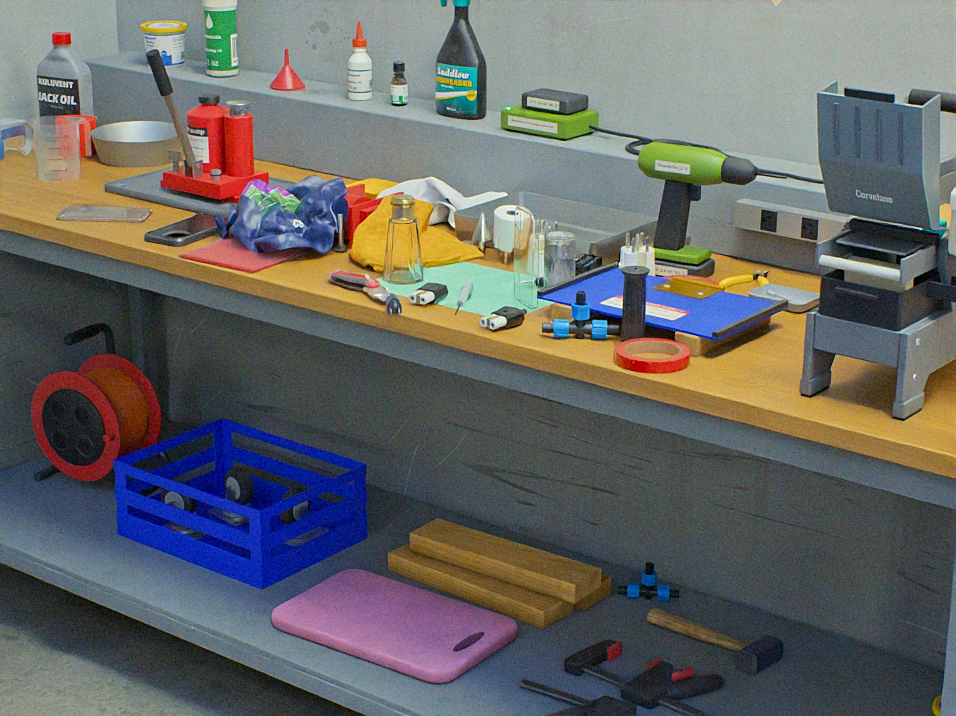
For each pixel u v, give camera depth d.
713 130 3.429
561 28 3.577
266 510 3.614
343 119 3.741
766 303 2.915
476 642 3.396
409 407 4.066
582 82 3.578
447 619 3.479
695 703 3.254
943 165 2.814
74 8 4.223
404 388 4.061
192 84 3.977
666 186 3.120
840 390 2.657
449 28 3.741
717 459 3.606
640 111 3.515
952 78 3.124
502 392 3.894
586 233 3.393
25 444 4.371
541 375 2.863
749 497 3.583
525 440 3.888
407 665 3.326
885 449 2.494
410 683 3.313
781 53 3.306
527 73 3.652
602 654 3.376
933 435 2.499
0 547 3.849
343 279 3.082
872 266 2.512
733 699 3.267
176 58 4.096
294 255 3.260
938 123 2.446
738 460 3.577
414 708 3.232
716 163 3.061
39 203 3.581
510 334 2.877
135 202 3.592
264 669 3.433
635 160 3.342
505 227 3.190
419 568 3.674
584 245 3.180
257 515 3.604
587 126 3.499
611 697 3.226
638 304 2.792
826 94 2.478
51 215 3.501
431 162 3.630
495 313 2.904
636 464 3.728
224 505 3.655
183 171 3.572
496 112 3.692
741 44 3.350
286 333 4.240
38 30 4.158
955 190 2.506
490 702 3.253
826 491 3.475
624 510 3.776
